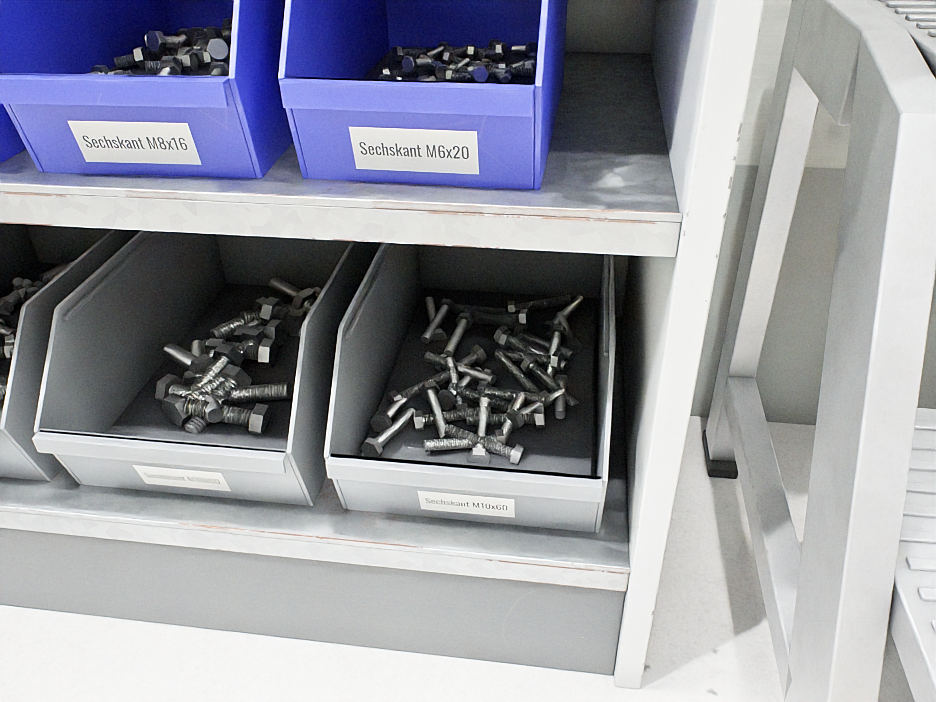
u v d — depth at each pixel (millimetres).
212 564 664
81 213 479
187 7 645
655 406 498
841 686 457
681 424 500
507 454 646
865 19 503
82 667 689
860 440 437
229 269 920
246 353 766
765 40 716
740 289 778
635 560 576
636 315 693
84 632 718
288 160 514
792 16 647
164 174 494
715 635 706
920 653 413
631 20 717
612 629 639
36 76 449
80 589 711
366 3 577
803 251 824
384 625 678
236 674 681
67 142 484
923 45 461
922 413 573
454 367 734
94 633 717
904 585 446
